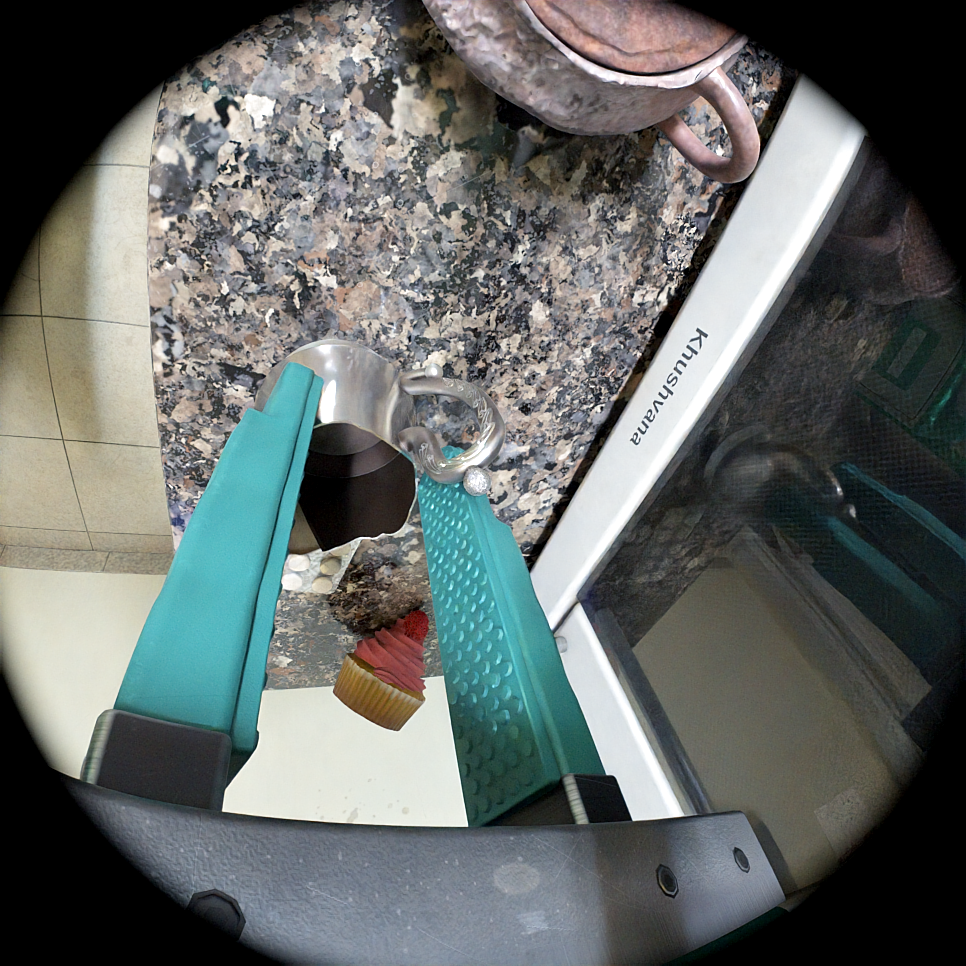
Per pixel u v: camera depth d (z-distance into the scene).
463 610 0.113
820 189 0.140
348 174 0.148
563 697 0.091
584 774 0.076
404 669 0.300
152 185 0.131
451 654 0.110
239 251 0.154
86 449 1.029
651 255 0.200
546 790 0.074
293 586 0.273
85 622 1.074
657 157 0.171
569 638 0.262
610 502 0.237
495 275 0.188
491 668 0.096
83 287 0.804
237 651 0.056
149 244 0.143
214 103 0.121
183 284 0.155
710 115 0.163
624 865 0.054
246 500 0.078
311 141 0.138
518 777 0.078
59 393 0.920
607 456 0.242
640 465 0.219
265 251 0.157
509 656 0.093
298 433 0.105
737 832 0.073
